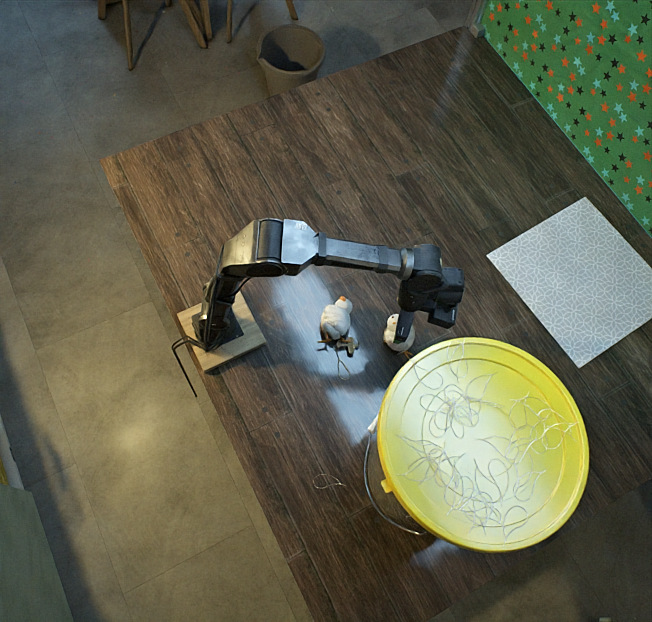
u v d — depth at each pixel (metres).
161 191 1.490
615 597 2.005
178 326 1.350
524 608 1.976
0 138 2.605
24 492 1.891
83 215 2.475
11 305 2.300
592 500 1.247
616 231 1.512
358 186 1.529
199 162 1.531
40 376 2.196
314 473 1.238
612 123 1.475
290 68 2.753
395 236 1.476
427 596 1.157
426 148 1.589
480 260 1.462
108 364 2.229
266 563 1.988
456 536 0.840
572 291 1.437
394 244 1.466
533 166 1.585
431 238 1.479
